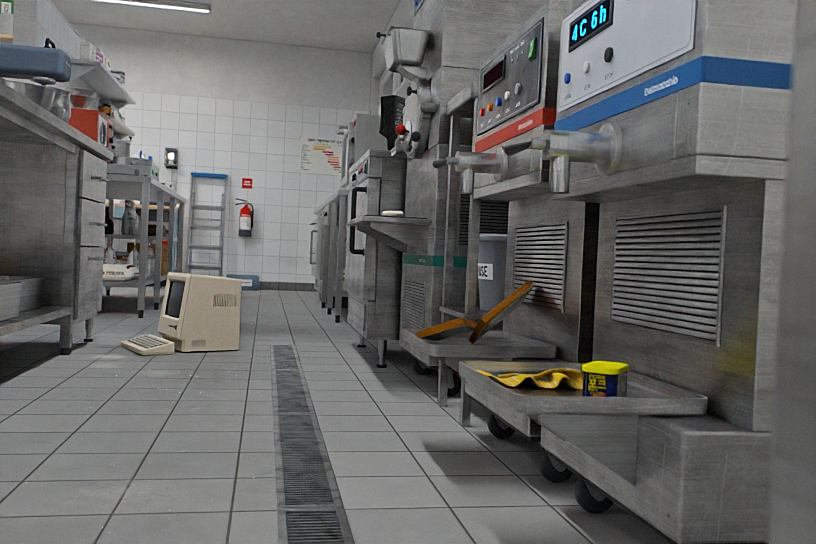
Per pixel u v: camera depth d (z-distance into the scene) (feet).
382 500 4.736
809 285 0.955
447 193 7.841
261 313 18.263
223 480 5.002
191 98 28.581
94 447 5.677
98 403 7.230
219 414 6.974
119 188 17.737
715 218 3.599
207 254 28.827
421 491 4.953
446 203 8.162
